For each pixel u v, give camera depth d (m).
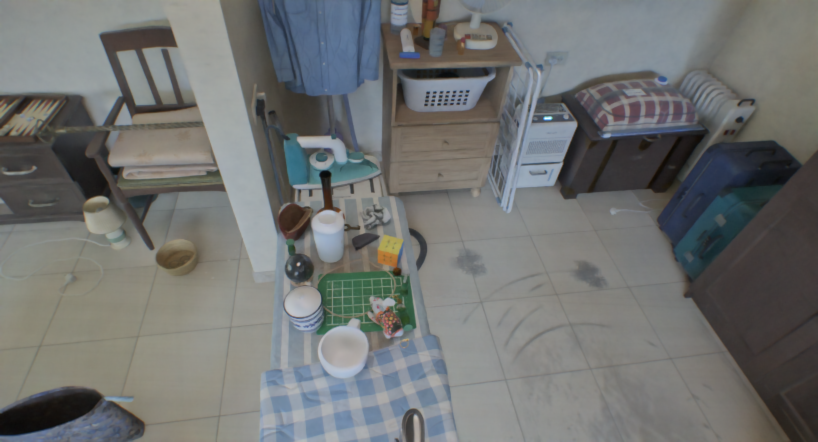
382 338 1.028
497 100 2.256
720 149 2.118
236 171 1.667
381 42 2.295
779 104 2.313
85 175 2.264
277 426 0.881
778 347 1.755
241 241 2.359
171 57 2.196
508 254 2.393
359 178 1.393
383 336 1.032
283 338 1.015
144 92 2.309
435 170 2.464
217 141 1.557
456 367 1.937
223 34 1.291
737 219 1.979
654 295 2.256
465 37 2.040
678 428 1.805
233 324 2.023
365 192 1.379
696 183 2.237
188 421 1.727
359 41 1.893
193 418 1.737
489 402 1.839
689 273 2.280
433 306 2.145
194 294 2.121
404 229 1.265
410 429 0.718
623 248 2.465
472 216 2.576
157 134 1.977
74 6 1.969
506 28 2.338
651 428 1.799
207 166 1.990
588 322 2.127
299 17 1.772
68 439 1.481
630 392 1.899
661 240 2.521
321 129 2.638
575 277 2.309
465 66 1.987
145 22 2.060
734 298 1.941
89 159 2.312
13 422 1.474
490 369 1.938
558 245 2.456
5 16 1.959
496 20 2.298
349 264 1.170
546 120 2.400
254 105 1.597
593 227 2.567
